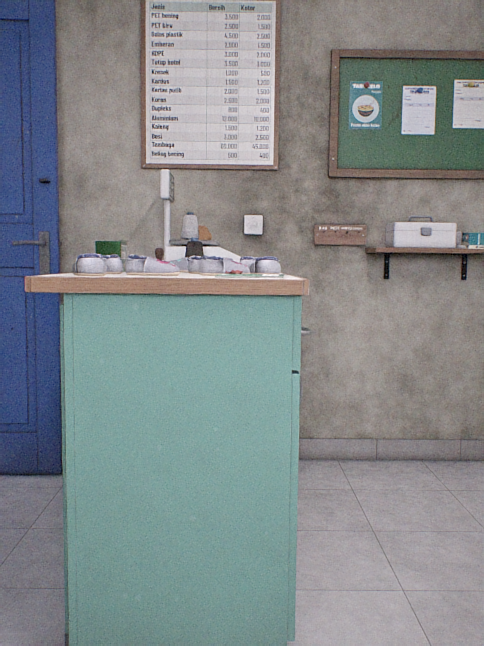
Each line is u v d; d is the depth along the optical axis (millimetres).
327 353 2952
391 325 2942
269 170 2870
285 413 1367
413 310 2936
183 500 1383
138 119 2843
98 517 1385
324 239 2885
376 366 2960
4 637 1562
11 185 2610
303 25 2811
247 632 1414
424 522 2282
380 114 2837
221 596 1405
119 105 2837
